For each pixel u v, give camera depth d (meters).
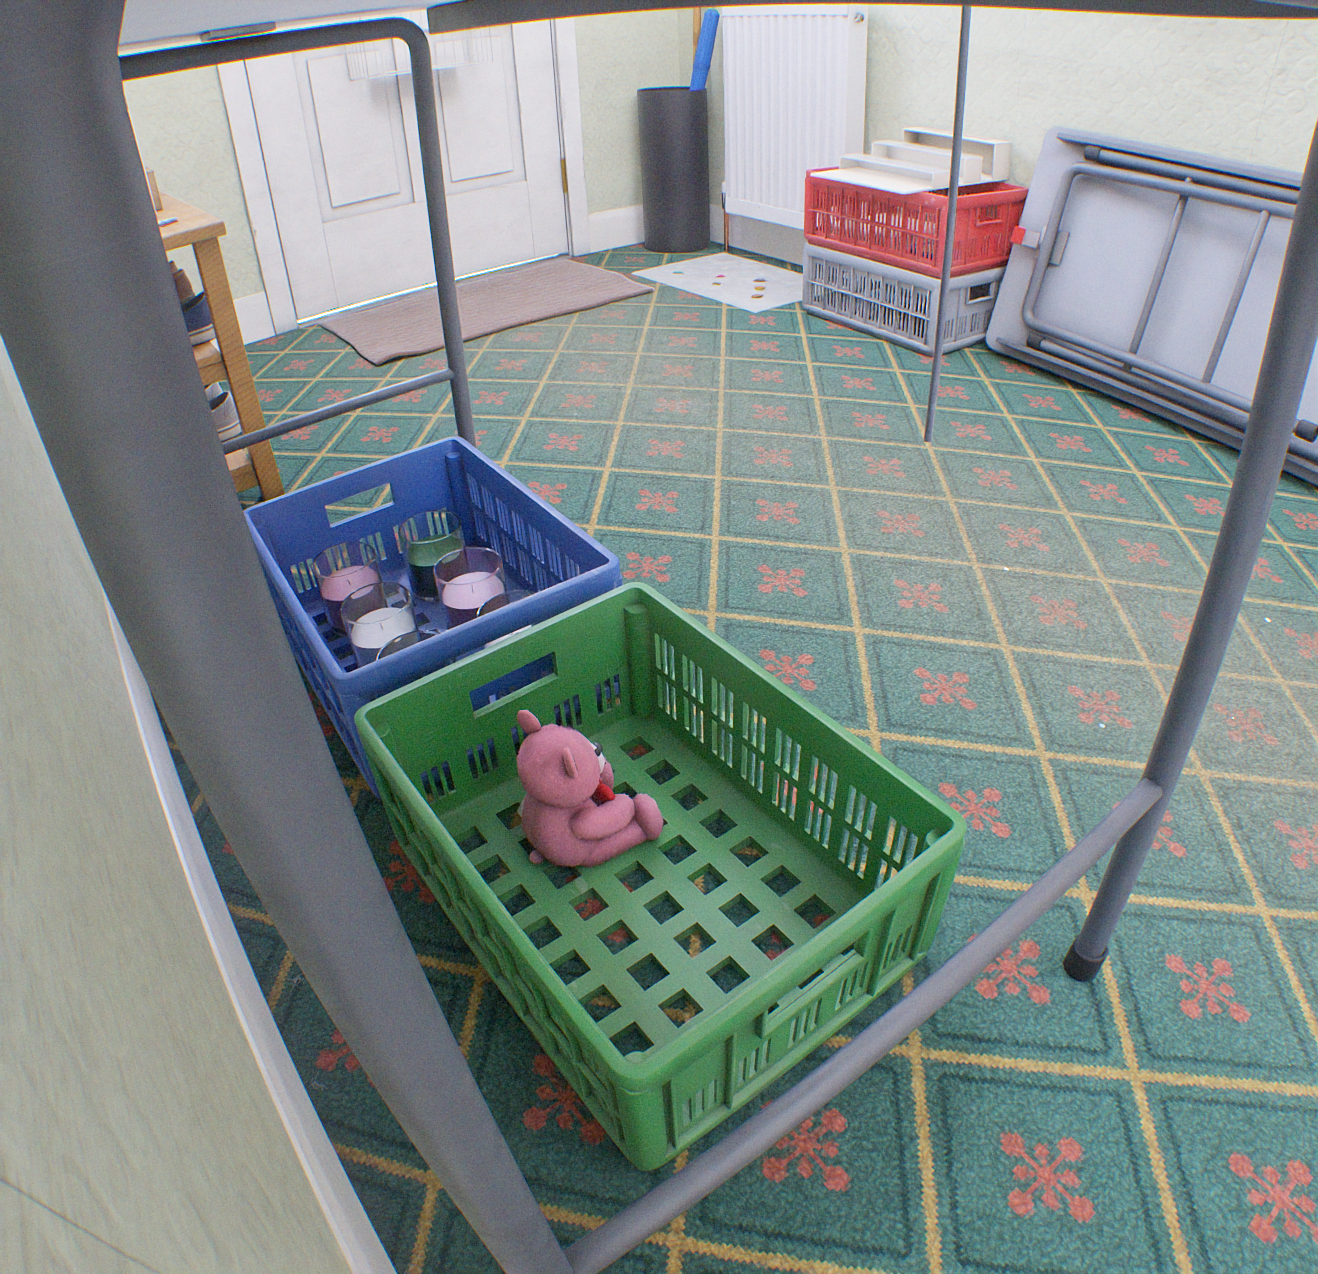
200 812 0.858
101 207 0.091
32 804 0.304
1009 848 0.788
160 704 0.131
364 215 2.106
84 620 0.703
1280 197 1.236
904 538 1.211
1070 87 1.516
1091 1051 0.623
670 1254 0.531
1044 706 0.935
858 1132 0.592
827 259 1.869
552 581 1.035
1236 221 1.326
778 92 2.019
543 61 2.150
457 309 1.122
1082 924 0.716
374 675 0.767
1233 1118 0.565
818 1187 0.562
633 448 1.458
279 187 1.939
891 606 1.088
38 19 0.078
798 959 0.526
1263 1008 0.631
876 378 1.676
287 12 0.678
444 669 0.758
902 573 1.144
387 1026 0.186
